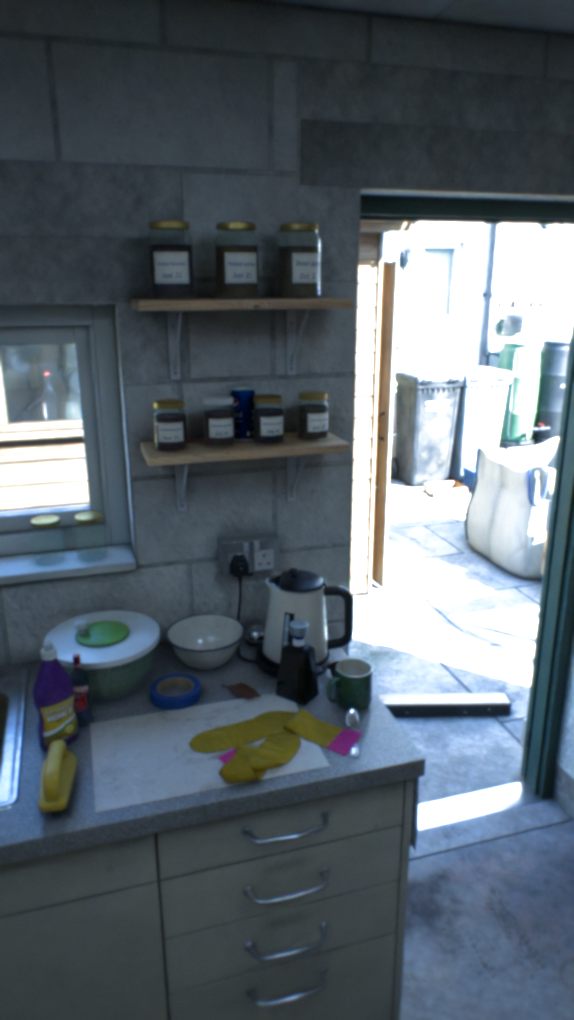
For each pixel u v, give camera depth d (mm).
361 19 1549
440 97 1648
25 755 1407
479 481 4857
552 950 2014
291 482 1812
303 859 1431
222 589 1849
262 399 1601
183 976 1429
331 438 1701
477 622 3947
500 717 3090
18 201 1465
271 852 1402
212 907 1399
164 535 1761
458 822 2491
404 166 1668
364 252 3690
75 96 1437
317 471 1830
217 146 1540
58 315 1648
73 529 1809
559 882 2241
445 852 2360
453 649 3660
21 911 1276
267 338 1693
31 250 1495
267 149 1571
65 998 1361
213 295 1628
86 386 1734
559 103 1734
